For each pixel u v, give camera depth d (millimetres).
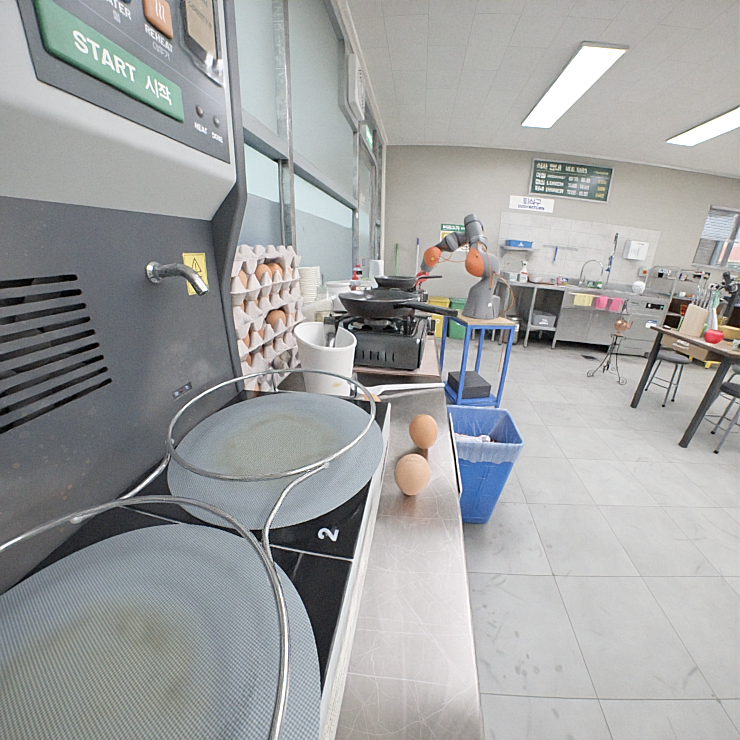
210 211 303
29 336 157
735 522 1138
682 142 2446
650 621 805
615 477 1497
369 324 798
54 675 106
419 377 709
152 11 156
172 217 260
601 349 3995
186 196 254
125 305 223
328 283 1380
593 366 3270
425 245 4084
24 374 152
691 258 3520
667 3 1117
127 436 233
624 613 840
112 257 205
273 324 608
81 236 178
